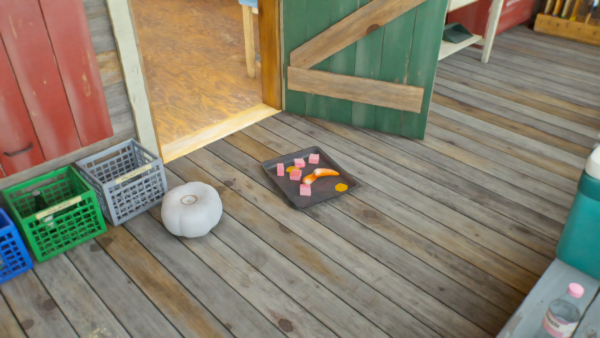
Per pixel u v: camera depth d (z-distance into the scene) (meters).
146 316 1.826
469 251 2.119
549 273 1.457
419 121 2.829
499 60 3.979
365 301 1.887
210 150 2.812
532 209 2.362
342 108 2.994
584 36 4.292
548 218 2.305
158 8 5.217
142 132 2.481
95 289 1.936
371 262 2.062
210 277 1.990
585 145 2.861
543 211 2.349
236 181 2.555
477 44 4.195
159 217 2.309
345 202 2.406
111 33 2.172
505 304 1.875
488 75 3.722
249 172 2.624
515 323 1.305
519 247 2.139
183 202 2.181
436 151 2.812
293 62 2.933
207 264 2.052
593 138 2.934
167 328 1.781
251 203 2.409
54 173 2.206
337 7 2.653
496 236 2.199
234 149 2.821
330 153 2.785
